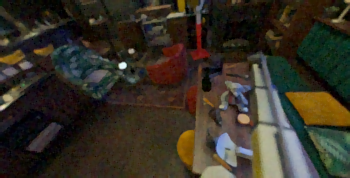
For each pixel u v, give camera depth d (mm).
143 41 3523
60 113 1843
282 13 1860
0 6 4536
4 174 1331
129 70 2286
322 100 1075
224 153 746
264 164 288
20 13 4807
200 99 1099
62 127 1926
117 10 4431
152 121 1847
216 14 2643
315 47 1394
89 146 1723
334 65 1191
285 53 1806
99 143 1730
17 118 1413
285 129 333
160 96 2206
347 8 1099
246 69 1290
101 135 1822
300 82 1375
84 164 1549
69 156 1664
